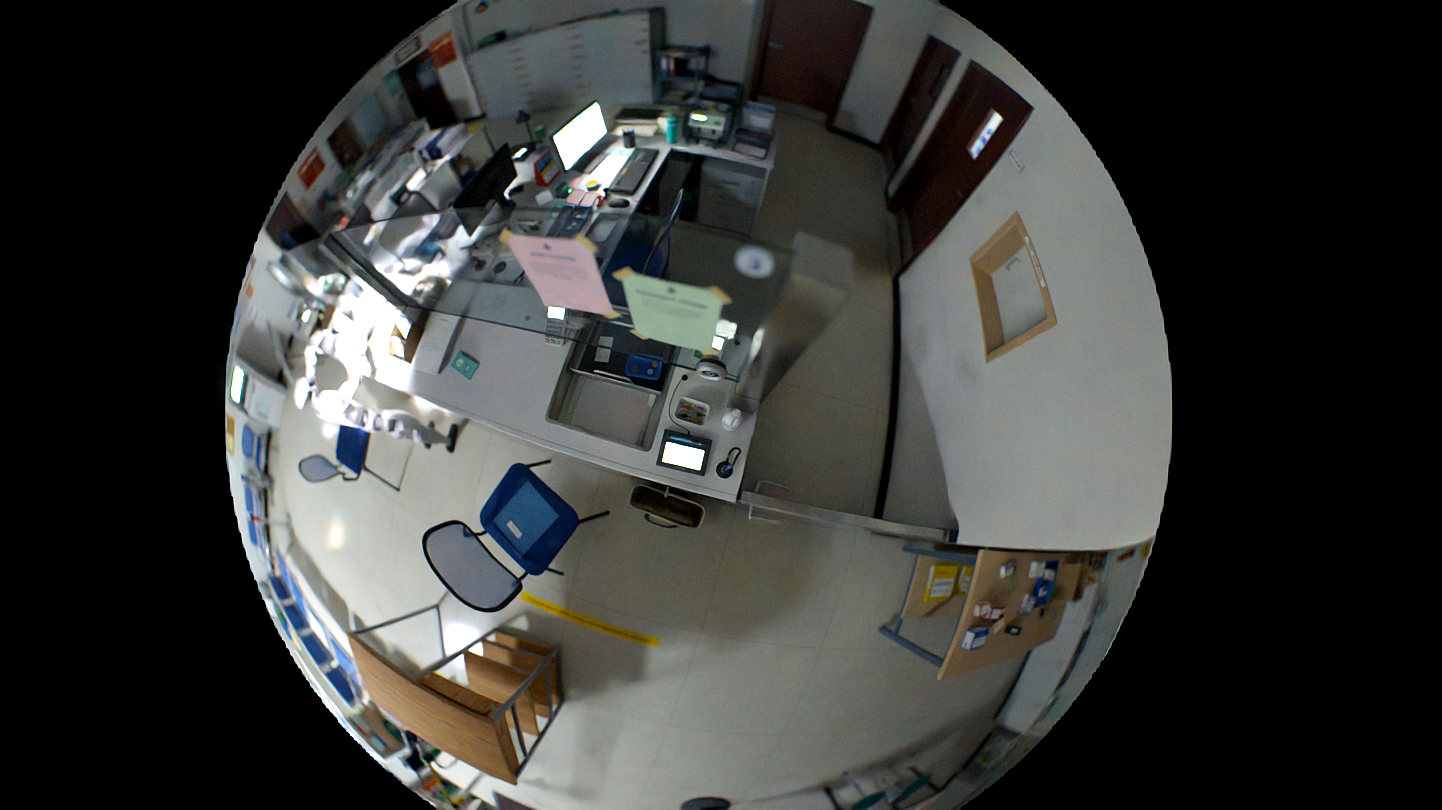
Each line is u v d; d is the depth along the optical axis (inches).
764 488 77.26
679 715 62.48
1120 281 11.60
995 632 40.04
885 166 110.36
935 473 56.97
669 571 72.05
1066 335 26.16
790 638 68.85
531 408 47.75
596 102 50.37
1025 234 33.06
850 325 88.13
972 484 44.89
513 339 50.16
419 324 48.78
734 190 76.23
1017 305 43.06
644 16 59.66
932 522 53.17
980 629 38.96
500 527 55.28
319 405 31.57
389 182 80.22
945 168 63.98
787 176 102.06
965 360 53.67
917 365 73.04
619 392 52.44
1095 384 19.98
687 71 96.05
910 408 72.90
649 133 61.15
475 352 49.42
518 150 61.67
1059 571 42.56
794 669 66.67
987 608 39.89
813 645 68.38
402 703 25.36
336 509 66.58
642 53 80.36
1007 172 33.81
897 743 57.42
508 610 66.94
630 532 73.72
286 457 66.43
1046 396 30.52
